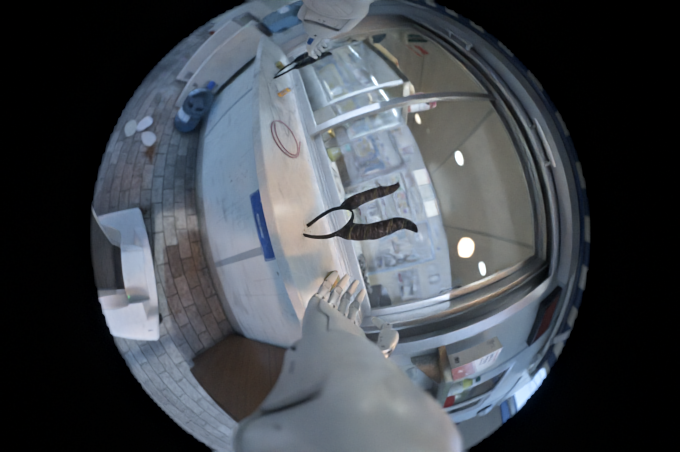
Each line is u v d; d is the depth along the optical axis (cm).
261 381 38.9
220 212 69.3
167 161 53.2
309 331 11.8
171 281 52.4
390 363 6.3
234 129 61.6
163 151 47.4
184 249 67.5
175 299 51.2
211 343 62.2
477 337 36.8
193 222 77.7
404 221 23.2
